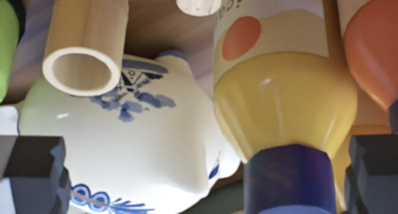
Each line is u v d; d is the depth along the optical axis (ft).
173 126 1.198
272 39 0.924
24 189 0.435
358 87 1.080
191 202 1.305
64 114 1.180
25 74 1.465
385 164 0.441
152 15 1.309
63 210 0.486
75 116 1.175
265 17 0.949
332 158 0.939
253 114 0.905
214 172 1.289
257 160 0.889
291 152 0.872
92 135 1.171
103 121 1.173
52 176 0.439
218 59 0.984
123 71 1.225
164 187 1.206
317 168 0.869
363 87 0.873
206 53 1.395
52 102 1.194
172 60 1.336
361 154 0.462
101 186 1.205
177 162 1.179
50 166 0.441
